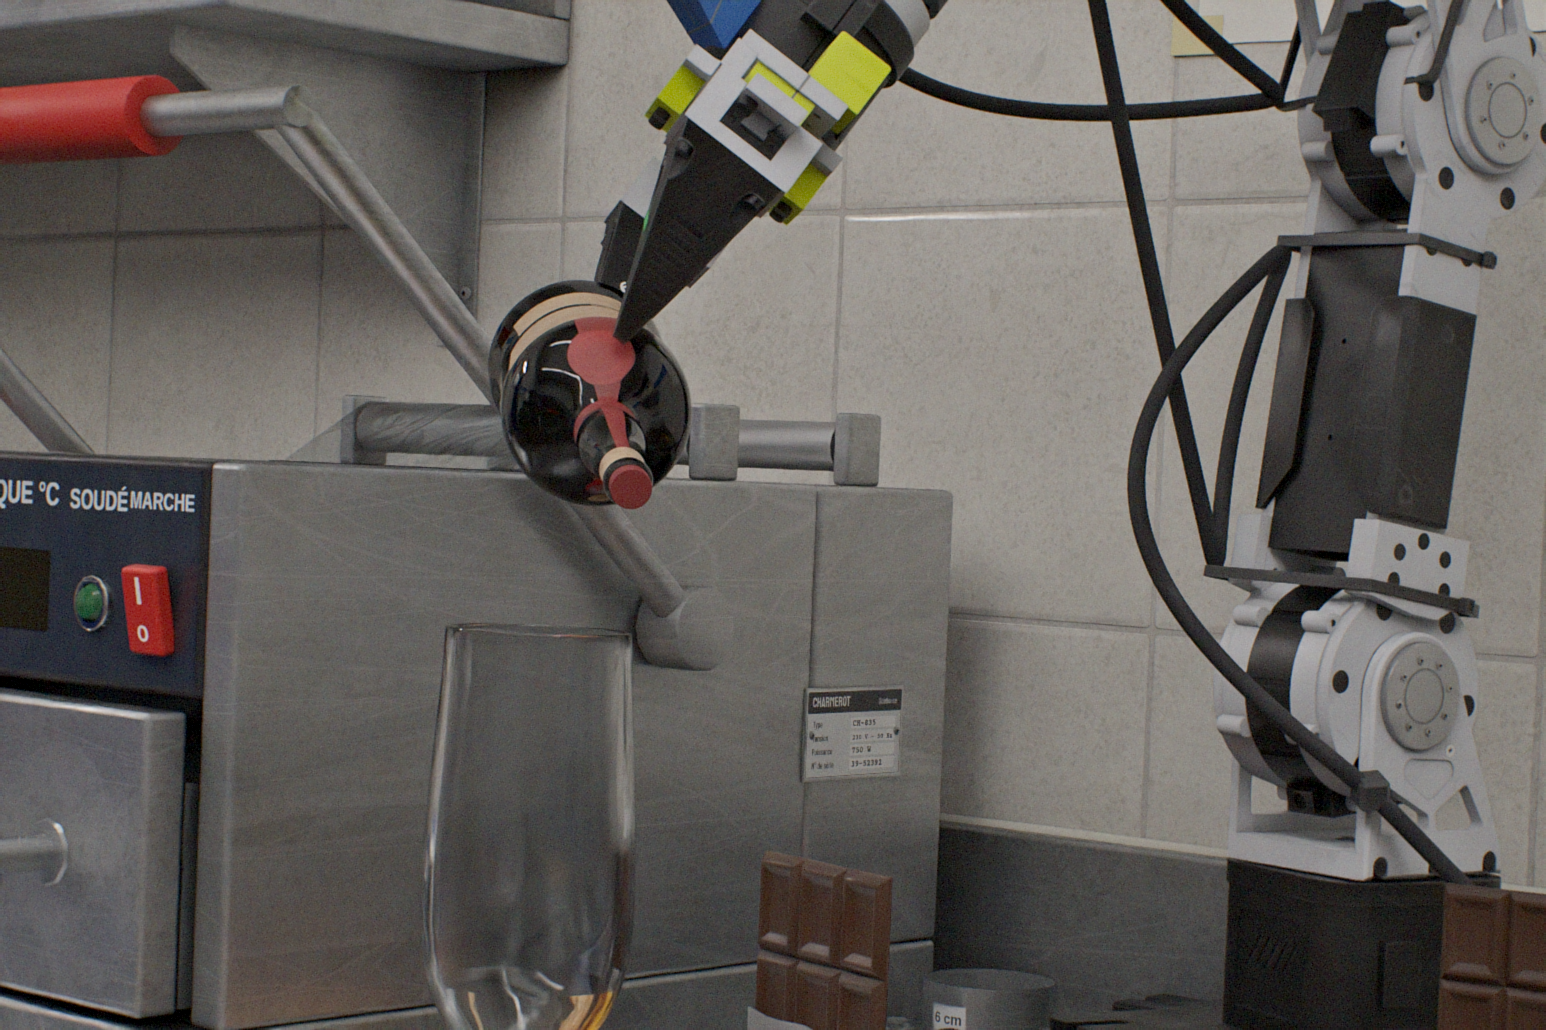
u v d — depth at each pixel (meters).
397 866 1.237
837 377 1.610
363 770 1.221
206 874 1.180
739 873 1.389
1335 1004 1.196
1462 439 1.376
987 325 1.548
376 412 1.549
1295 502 1.236
